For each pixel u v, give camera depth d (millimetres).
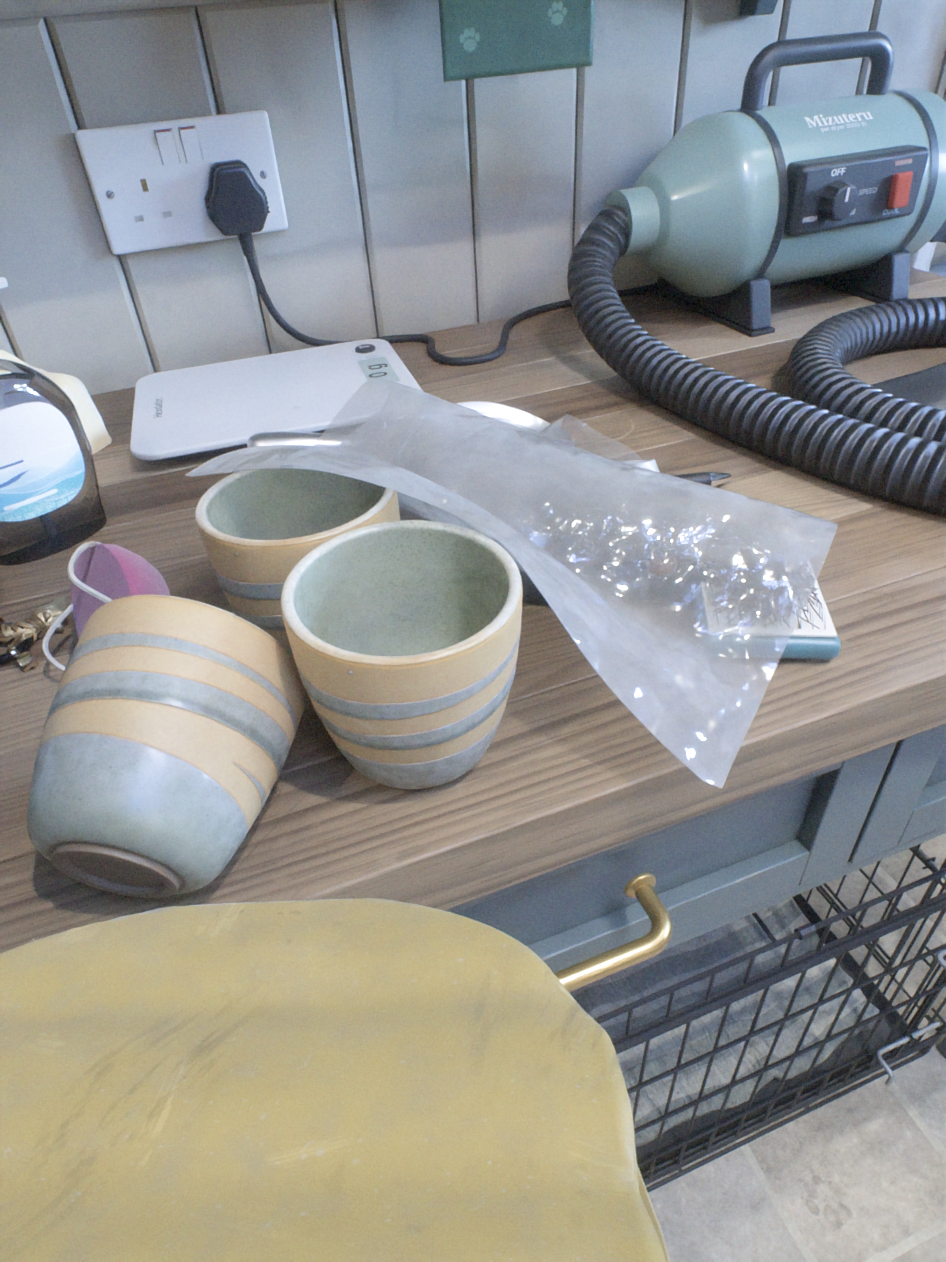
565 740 335
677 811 339
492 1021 86
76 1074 81
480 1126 72
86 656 269
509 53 572
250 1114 75
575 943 425
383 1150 71
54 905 288
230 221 630
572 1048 81
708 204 637
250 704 272
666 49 701
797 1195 947
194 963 99
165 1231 64
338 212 683
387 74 637
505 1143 71
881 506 465
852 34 646
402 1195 66
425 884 304
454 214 718
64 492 470
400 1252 60
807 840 461
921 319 630
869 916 1220
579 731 339
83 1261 61
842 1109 1016
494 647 264
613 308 617
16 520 458
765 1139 995
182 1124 74
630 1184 67
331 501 385
